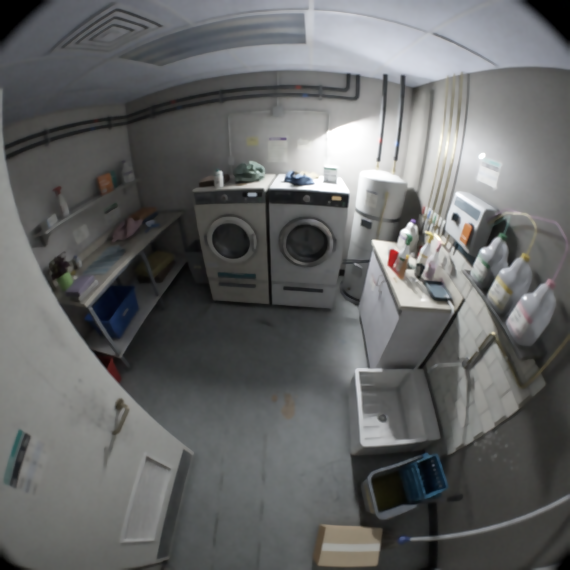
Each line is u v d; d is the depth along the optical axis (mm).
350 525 1019
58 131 1060
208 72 1493
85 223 1805
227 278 2496
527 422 546
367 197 2015
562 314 465
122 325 1998
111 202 2144
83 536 291
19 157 753
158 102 1834
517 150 602
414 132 1763
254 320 2524
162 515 851
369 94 1695
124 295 2236
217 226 2060
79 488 400
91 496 438
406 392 1659
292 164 2323
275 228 2071
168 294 2858
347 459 1414
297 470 1367
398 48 768
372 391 1823
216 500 1162
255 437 1562
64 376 478
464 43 398
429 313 1362
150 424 940
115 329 1877
